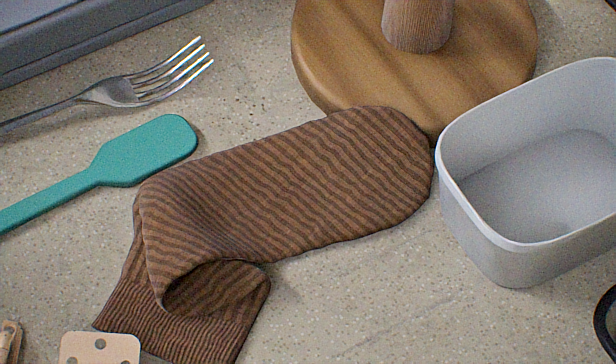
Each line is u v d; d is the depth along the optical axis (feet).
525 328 2.871
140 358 2.803
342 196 2.980
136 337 2.801
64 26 3.041
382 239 2.960
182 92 3.125
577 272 2.941
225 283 2.844
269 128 3.087
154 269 2.802
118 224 2.952
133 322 2.819
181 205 2.894
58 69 3.141
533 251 2.756
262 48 3.193
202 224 2.884
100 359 2.761
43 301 2.856
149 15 3.162
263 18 3.236
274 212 2.959
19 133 3.053
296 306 2.874
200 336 2.810
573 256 2.871
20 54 3.035
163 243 2.827
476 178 3.037
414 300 2.892
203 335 2.812
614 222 2.829
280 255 2.914
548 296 2.910
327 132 3.026
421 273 2.924
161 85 3.122
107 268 2.900
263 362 2.810
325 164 3.004
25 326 2.827
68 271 2.892
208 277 2.851
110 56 3.165
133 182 2.988
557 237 2.973
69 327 2.830
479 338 2.856
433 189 3.027
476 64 3.115
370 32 3.144
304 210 2.964
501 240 2.745
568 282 2.928
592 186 3.039
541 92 2.975
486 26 3.169
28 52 3.043
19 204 2.943
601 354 2.849
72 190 2.965
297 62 3.127
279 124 3.093
